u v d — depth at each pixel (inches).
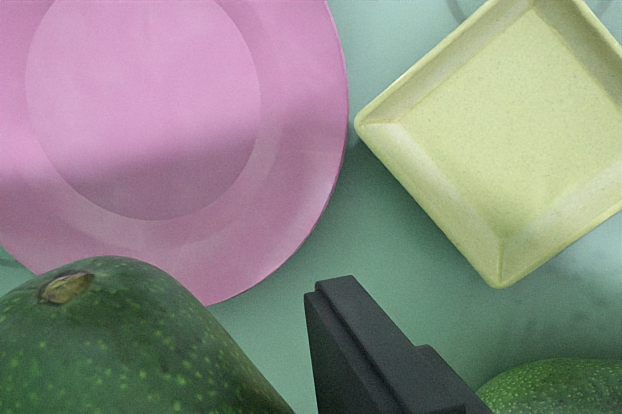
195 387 3.44
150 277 3.81
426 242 11.46
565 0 9.41
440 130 10.72
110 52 11.60
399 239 11.55
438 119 10.68
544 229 10.54
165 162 11.91
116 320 3.48
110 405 3.26
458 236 10.54
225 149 11.60
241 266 11.61
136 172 12.08
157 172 12.00
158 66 11.48
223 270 11.73
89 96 11.90
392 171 10.45
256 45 10.91
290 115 10.89
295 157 11.00
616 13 9.94
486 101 10.45
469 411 3.09
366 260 11.78
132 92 11.70
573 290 11.13
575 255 10.98
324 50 10.32
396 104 10.50
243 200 11.57
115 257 3.93
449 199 10.77
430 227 11.38
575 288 11.12
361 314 3.43
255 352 12.74
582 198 10.35
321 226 11.80
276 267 11.35
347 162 11.40
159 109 11.68
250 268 11.55
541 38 10.05
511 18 10.01
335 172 10.72
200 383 3.47
